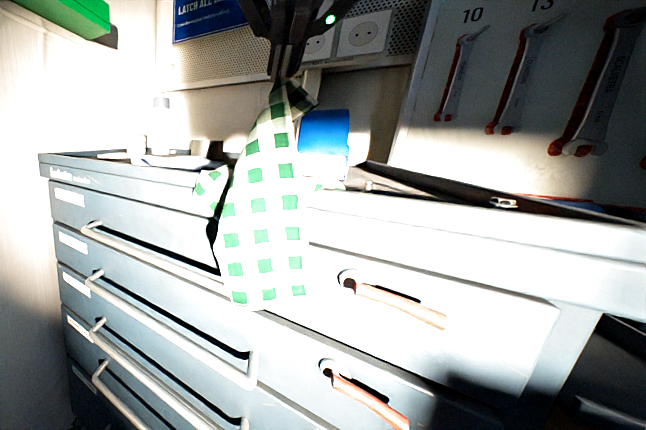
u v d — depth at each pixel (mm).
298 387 226
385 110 515
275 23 179
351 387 185
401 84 494
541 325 134
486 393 152
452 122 399
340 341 213
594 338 192
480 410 158
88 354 478
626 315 117
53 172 424
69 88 508
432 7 388
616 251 115
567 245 123
